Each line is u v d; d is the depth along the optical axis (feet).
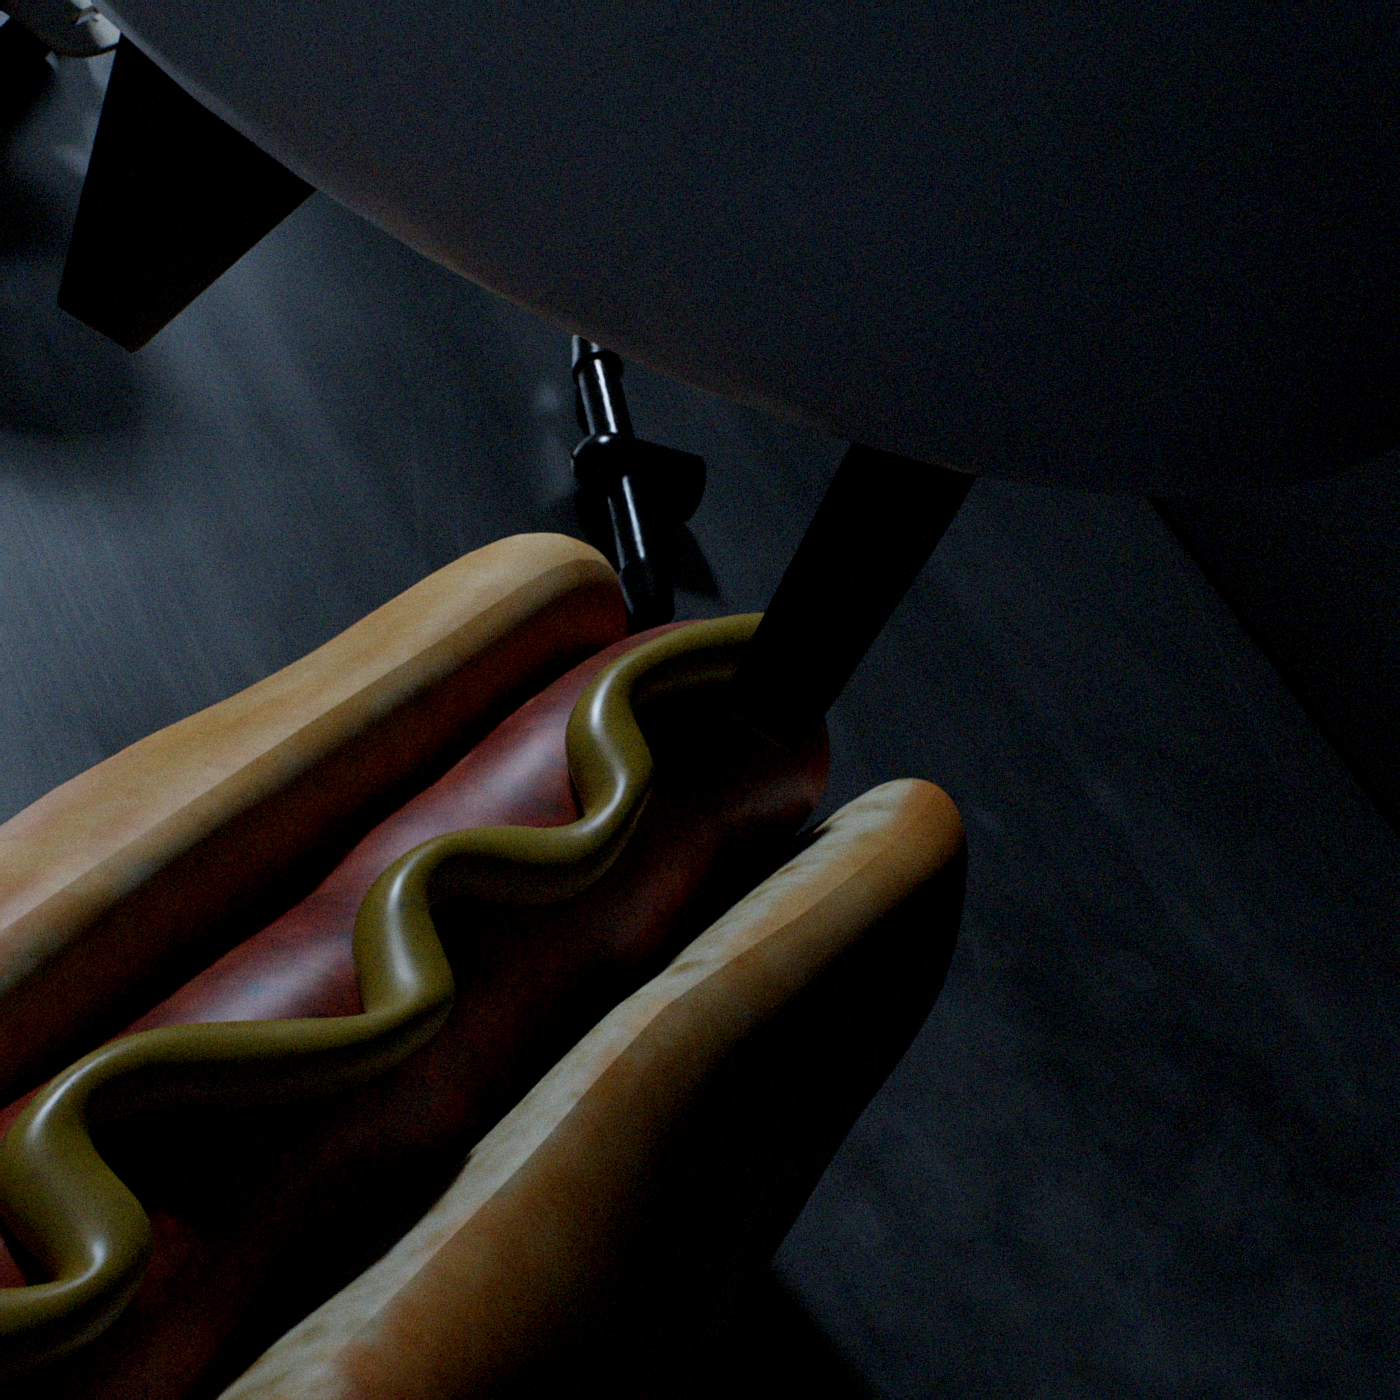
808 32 0.289
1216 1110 0.959
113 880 0.596
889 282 0.311
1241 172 0.295
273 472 0.962
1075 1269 0.872
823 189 0.302
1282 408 0.328
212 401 0.974
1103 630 1.140
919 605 1.090
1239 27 0.281
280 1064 0.561
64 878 0.592
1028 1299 0.853
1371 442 0.346
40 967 0.573
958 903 0.745
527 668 0.740
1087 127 0.291
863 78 0.291
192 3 0.325
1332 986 1.043
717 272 0.316
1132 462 0.336
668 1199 0.614
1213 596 1.202
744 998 0.654
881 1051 0.726
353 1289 0.553
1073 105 0.289
